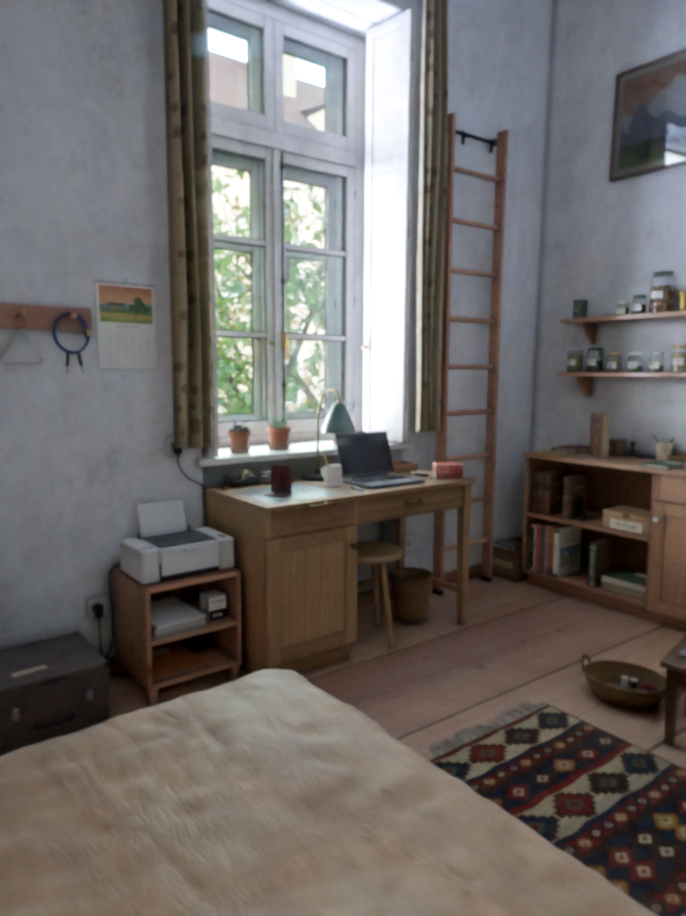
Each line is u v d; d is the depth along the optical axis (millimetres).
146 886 1047
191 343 2838
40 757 1388
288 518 2719
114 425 2797
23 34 2464
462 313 3957
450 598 3856
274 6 3400
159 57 2757
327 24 3594
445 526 4064
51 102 2537
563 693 2745
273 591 2710
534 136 4165
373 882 1066
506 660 3045
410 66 3463
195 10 2698
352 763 1346
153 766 1328
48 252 2580
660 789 2128
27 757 1394
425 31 3427
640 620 3551
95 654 2550
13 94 2462
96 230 2676
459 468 3342
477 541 4074
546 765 2242
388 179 3617
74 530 2746
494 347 3982
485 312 4074
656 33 3674
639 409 3883
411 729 2460
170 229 2752
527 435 4443
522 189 4153
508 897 1021
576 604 3779
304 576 2804
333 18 3534
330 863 1107
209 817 1186
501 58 3922
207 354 2853
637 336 3861
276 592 2720
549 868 1077
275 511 2664
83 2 2571
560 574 3972
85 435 2731
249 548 2783
